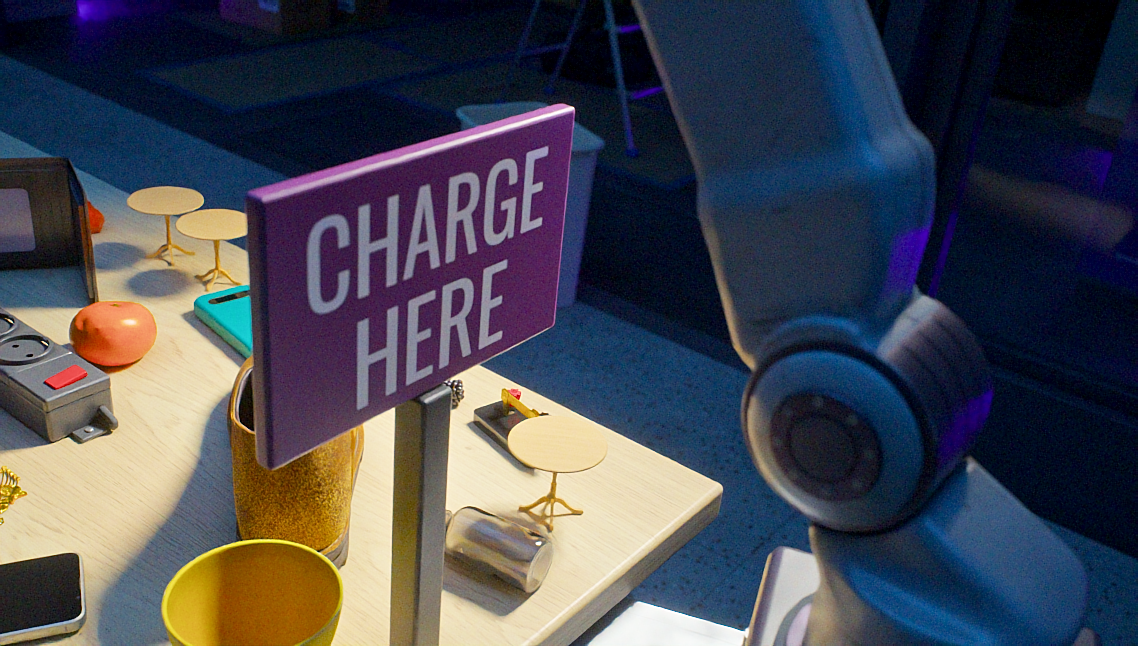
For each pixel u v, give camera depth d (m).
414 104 4.845
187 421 0.921
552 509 0.849
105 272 1.137
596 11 6.814
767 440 0.433
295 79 4.989
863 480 0.411
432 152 0.549
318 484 0.726
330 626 0.638
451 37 5.909
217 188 3.814
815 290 0.414
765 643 0.519
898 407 0.399
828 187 0.396
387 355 0.576
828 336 0.412
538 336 3.115
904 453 0.402
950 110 2.406
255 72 5.022
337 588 0.669
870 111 0.394
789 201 0.407
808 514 0.444
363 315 0.551
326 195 0.502
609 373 2.974
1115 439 2.420
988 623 0.409
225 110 4.524
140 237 1.217
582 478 0.906
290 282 0.504
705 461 2.653
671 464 0.936
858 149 0.390
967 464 0.452
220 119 4.430
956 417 0.414
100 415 0.902
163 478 0.852
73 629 0.702
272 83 4.904
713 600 2.225
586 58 5.334
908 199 0.400
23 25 5.320
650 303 3.362
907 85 2.314
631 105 5.149
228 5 5.740
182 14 5.779
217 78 4.889
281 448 0.538
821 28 0.386
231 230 1.104
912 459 0.402
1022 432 2.543
